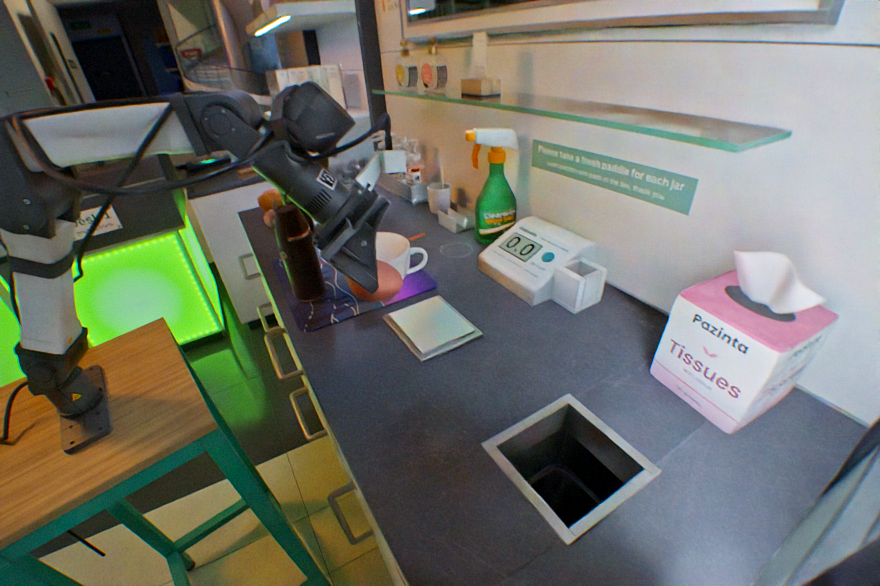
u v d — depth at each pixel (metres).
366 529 1.183
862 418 0.368
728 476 0.341
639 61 0.454
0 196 0.355
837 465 0.335
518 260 0.630
